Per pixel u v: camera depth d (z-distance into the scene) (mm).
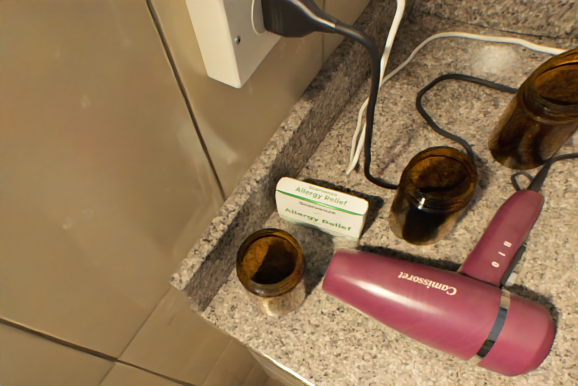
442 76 517
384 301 381
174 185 332
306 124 450
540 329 342
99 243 291
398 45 551
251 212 443
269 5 257
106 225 287
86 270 294
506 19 519
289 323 455
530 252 438
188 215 373
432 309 363
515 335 345
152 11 232
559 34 509
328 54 452
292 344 447
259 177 420
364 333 439
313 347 442
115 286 333
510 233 408
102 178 262
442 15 550
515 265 402
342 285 398
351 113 528
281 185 440
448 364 416
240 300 472
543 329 341
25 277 250
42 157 218
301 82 432
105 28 211
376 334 436
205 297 454
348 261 396
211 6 236
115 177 271
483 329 351
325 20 248
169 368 524
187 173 339
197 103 305
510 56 518
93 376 376
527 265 435
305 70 425
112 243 303
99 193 266
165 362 502
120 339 383
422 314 368
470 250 449
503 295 359
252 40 273
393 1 484
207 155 356
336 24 248
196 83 292
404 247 462
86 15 199
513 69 511
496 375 406
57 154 225
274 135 433
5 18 174
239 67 277
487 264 395
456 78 517
